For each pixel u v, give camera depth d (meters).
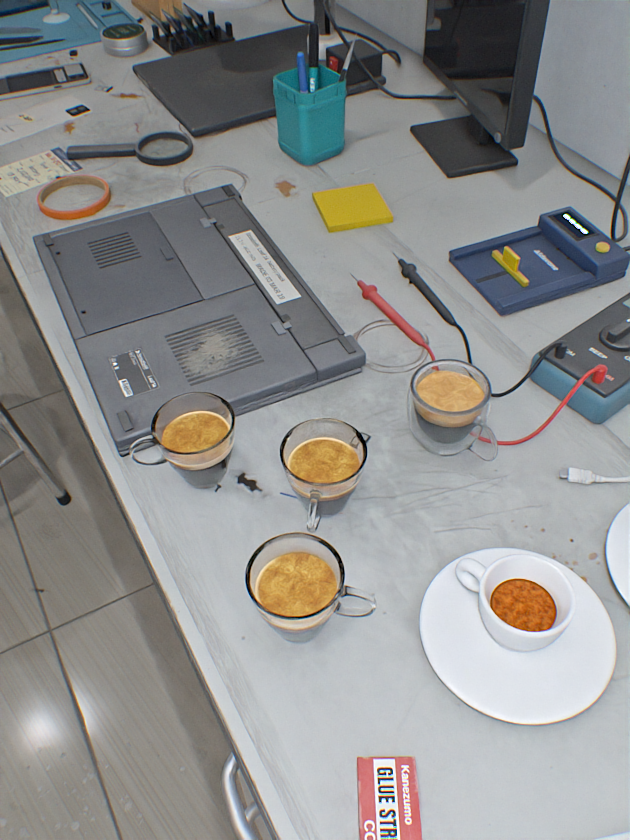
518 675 0.512
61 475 1.668
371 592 0.569
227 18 1.331
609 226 0.877
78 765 1.253
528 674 0.512
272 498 0.630
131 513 0.624
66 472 1.673
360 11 1.305
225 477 0.646
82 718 1.306
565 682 0.507
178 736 1.281
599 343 0.691
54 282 0.797
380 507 0.620
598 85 0.917
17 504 1.618
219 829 1.183
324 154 0.982
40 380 1.871
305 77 0.894
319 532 0.606
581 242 0.806
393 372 0.726
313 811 0.468
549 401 0.694
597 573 0.574
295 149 0.978
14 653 1.389
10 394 1.841
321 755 0.491
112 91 1.150
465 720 0.503
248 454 0.662
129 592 1.469
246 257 0.817
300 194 0.941
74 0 1.403
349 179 0.962
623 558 0.523
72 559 1.522
